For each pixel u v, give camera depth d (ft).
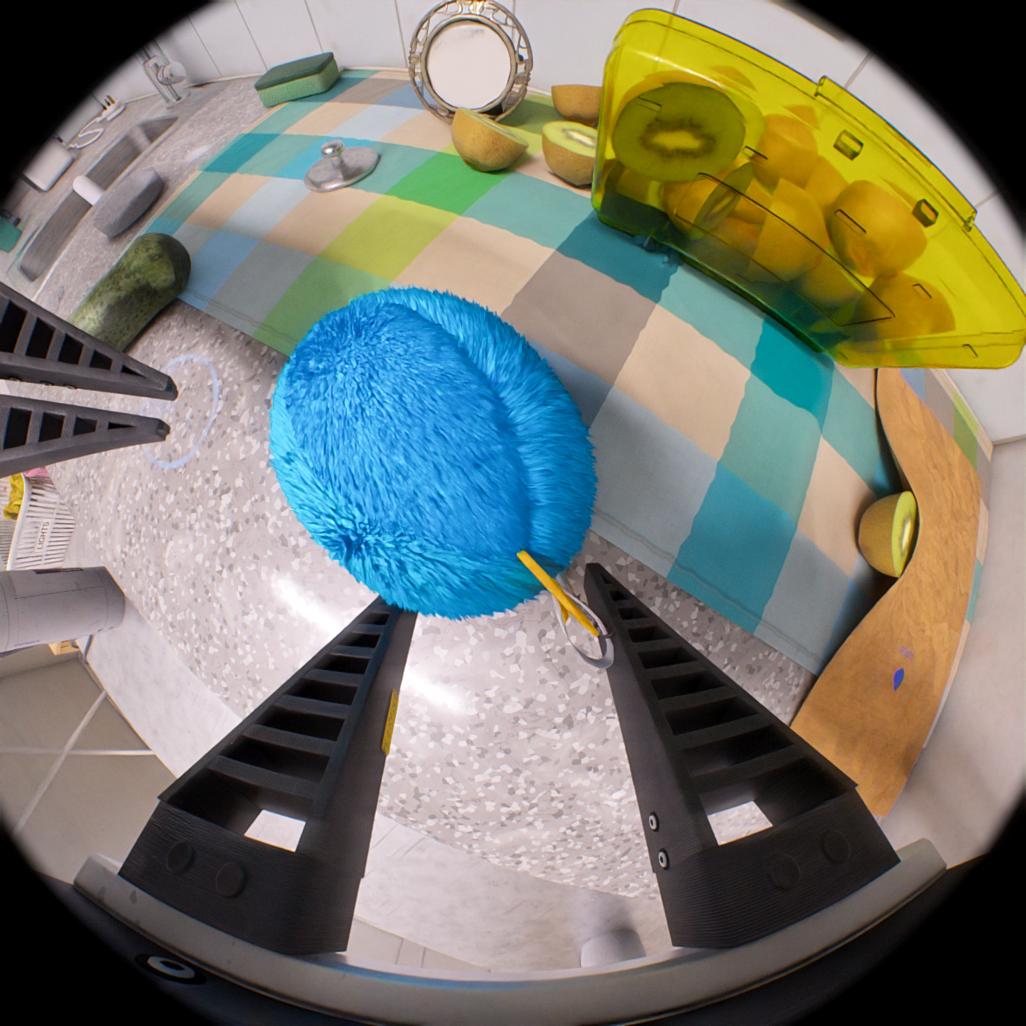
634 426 0.547
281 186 0.589
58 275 0.572
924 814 0.388
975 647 0.491
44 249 0.681
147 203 0.571
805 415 0.536
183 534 0.516
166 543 0.513
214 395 0.538
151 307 0.494
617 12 0.334
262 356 0.548
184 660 0.495
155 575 0.507
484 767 0.499
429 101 0.633
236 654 0.502
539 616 0.523
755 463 0.550
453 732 0.504
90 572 0.810
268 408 0.540
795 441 0.536
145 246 0.392
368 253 0.568
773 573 0.530
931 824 0.353
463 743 0.502
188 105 0.662
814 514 0.546
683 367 0.560
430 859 0.891
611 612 0.247
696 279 0.581
